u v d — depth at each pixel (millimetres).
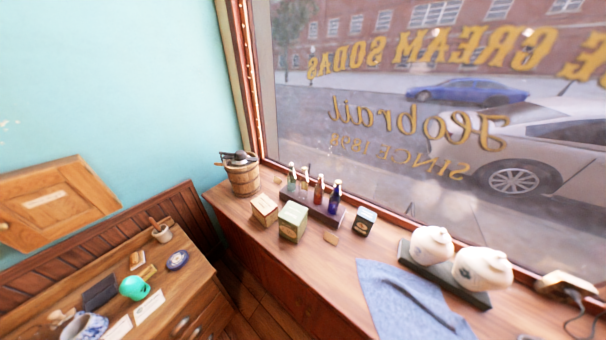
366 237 816
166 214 1030
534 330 532
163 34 757
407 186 2538
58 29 538
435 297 604
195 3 821
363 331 530
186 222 1170
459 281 607
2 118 507
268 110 1399
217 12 908
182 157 1006
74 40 569
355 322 547
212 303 898
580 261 1563
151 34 724
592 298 560
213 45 953
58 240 685
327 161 3199
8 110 511
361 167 3013
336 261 719
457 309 577
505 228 1881
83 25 575
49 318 620
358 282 649
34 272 656
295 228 713
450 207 2161
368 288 628
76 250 737
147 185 895
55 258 691
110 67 656
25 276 639
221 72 1044
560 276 554
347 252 754
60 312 644
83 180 634
